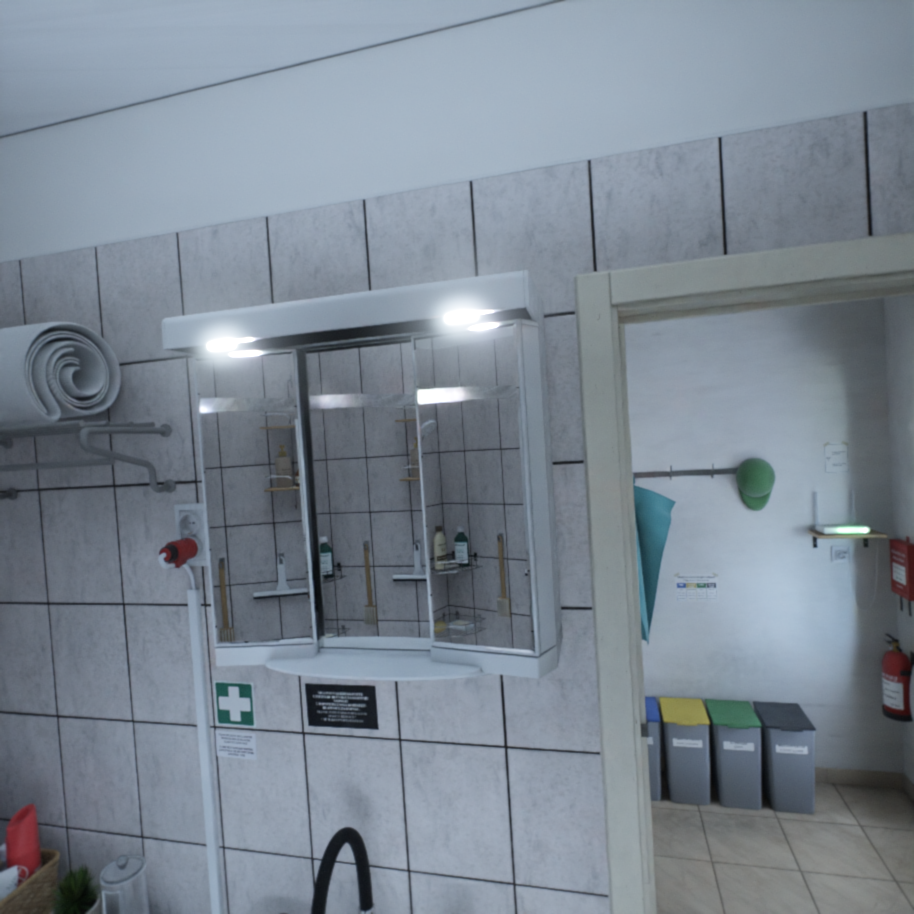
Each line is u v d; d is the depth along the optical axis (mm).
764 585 2970
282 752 1180
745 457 2967
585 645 1022
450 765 1093
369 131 1086
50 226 1273
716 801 2843
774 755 2723
